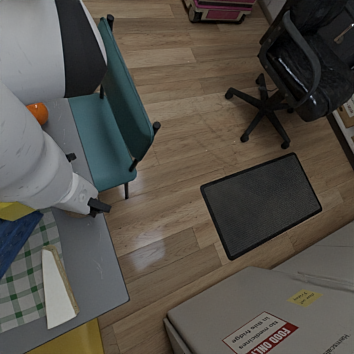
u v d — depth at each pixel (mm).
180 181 1367
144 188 1284
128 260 1154
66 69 207
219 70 1725
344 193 1780
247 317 792
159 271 1186
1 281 411
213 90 1650
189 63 1649
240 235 1386
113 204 1207
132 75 1468
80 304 440
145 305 1121
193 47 1706
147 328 1096
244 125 1650
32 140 184
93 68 219
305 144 1796
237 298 960
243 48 1881
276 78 1194
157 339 1097
